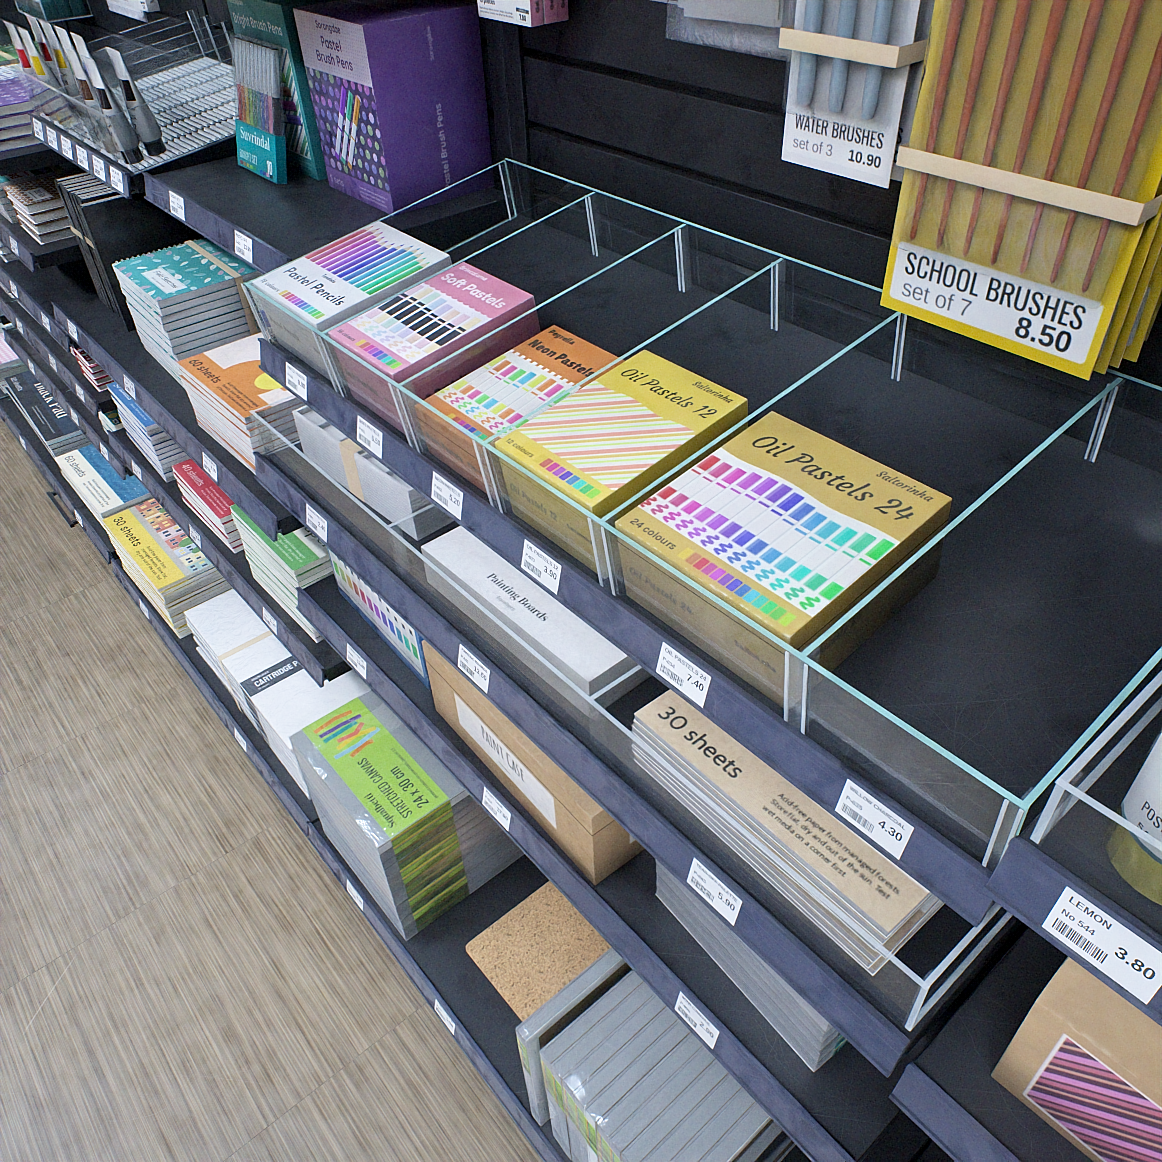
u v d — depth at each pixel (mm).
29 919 1550
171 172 1276
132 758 1804
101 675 1979
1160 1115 470
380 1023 1399
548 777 854
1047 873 401
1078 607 618
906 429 769
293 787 1527
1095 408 715
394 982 1446
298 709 1481
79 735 1853
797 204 859
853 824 558
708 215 930
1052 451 726
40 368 2279
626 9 893
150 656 2017
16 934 1530
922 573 631
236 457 1275
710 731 680
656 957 821
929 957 603
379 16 1015
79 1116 1314
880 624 626
